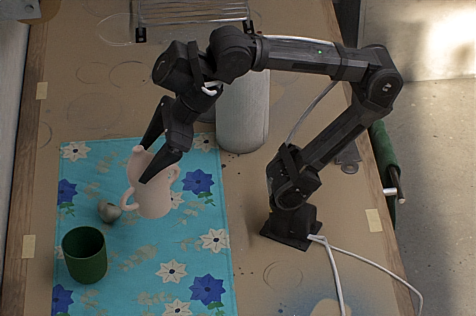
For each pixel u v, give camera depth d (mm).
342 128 1749
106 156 2073
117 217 1919
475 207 3176
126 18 2429
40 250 1888
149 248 1888
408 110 3523
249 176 2025
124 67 2289
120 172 2038
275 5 2458
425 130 3446
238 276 1836
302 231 1869
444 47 3541
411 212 3165
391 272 1831
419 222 3134
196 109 1628
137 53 2327
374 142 2220
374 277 1829
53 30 2400
